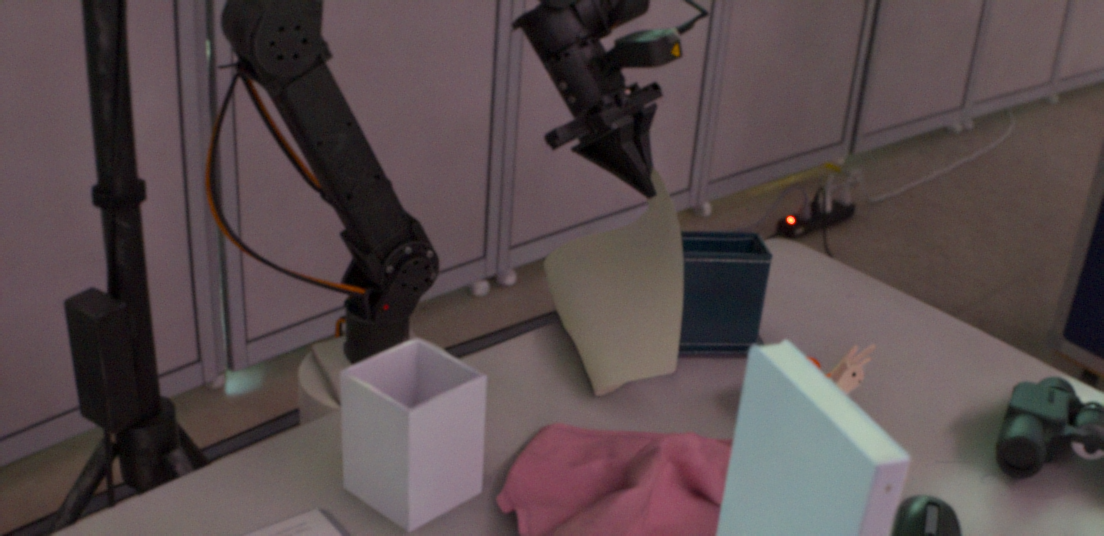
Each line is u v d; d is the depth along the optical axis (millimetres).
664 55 1049
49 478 2172
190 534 919
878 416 1119
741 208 3309
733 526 836
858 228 3277
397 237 1129
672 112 2961
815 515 740
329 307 2517
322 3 939
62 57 1832
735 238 1160
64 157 1928
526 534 929
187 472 1133
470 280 2762
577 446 1039
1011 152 3922
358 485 961
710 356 1174
